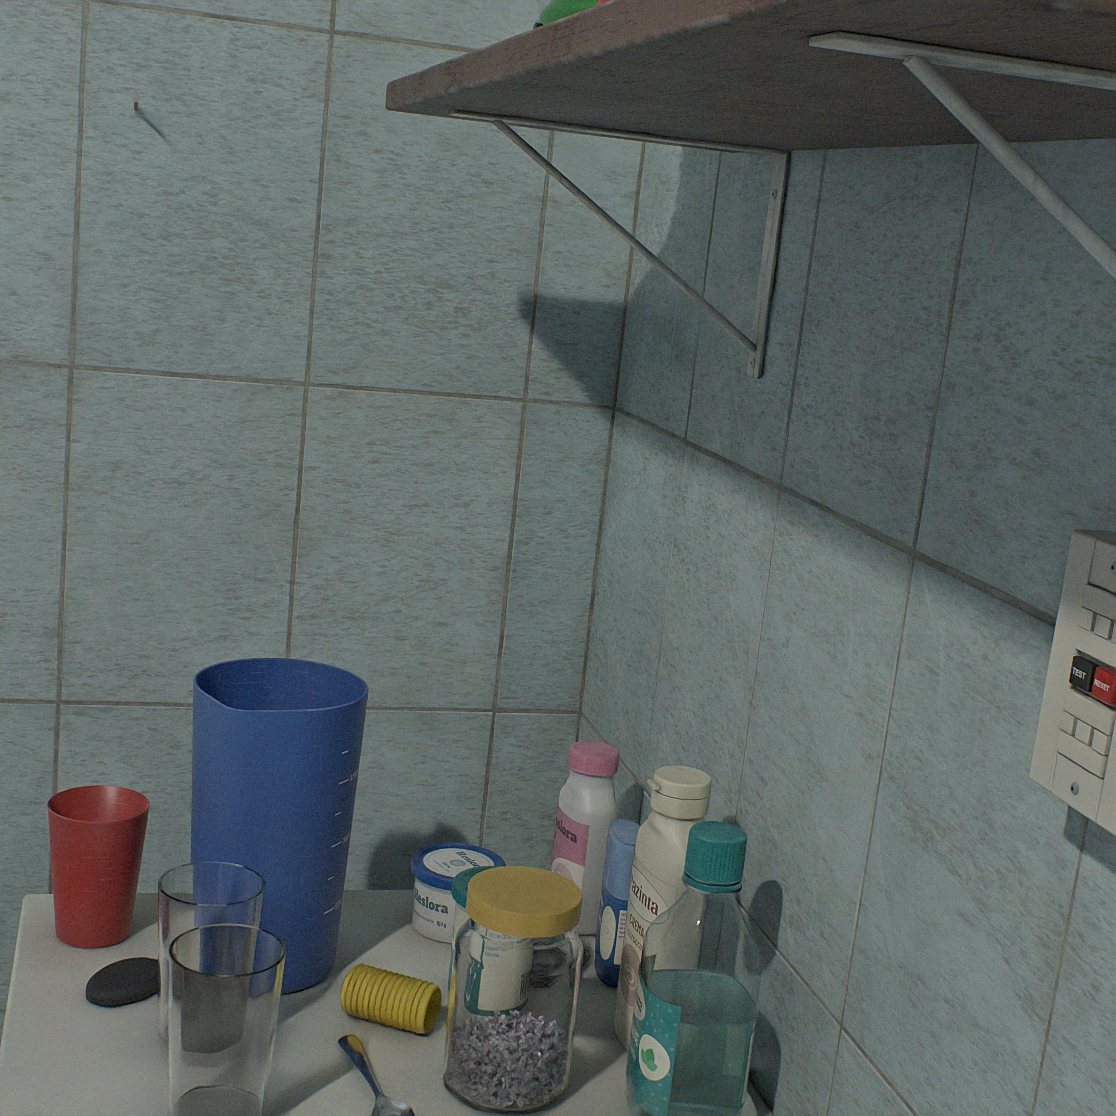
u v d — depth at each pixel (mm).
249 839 1094
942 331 885
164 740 1433
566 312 1437
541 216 1411
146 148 1312
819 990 998
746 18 467
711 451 1226
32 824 1419
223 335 1363
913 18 431
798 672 1050
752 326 1154
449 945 1241
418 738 1495
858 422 981
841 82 615
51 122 1289
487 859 1276
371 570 1446
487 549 1470
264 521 1410
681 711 1262
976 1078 816
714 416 1220
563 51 657
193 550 1400
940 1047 852
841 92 653
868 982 935
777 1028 1057
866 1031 935
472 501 1455
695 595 1243
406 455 1429
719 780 1177
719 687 1185
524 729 1521
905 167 936
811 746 1025
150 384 1357
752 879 1109
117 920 1177
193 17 1298
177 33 1298
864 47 479
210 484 1390
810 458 1047
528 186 1401
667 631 1302
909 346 921
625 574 1417
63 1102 977
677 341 1310
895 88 615
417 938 1247
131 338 1344
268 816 1092
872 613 951
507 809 1536
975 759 831
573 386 1455
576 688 1525
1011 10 400
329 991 1149
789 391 1084
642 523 1377
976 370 848
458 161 1380
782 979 1053
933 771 873
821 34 482
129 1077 1012
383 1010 1094
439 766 1507
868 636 955
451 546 1460
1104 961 717
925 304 905
